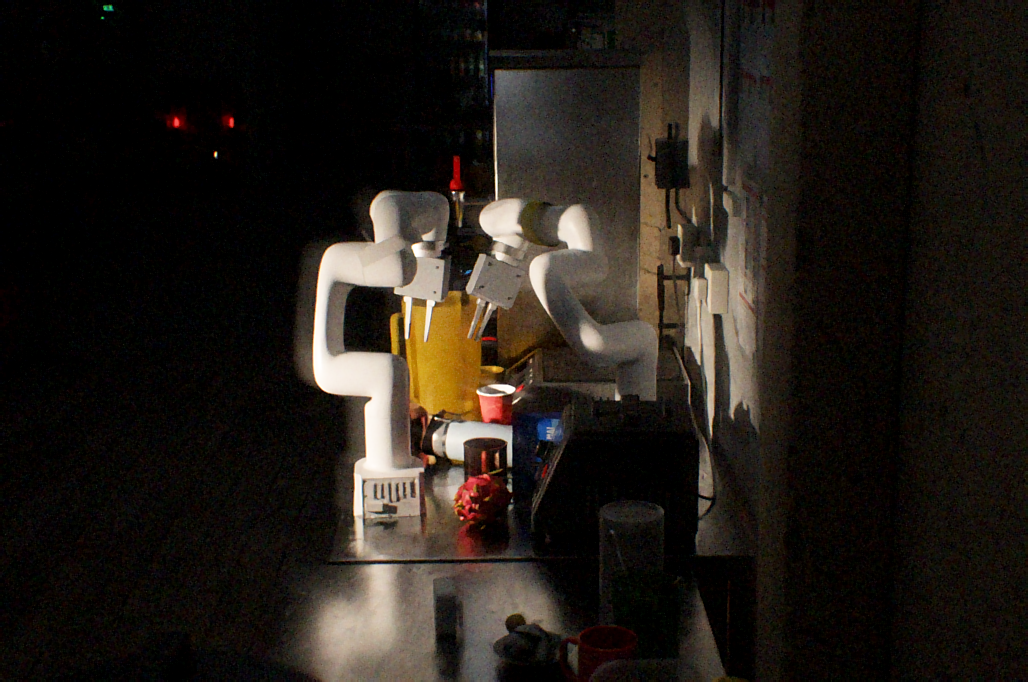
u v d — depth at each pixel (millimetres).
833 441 1755
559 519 2713
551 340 3691
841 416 1748
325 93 14837
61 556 4926
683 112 3766
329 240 10561
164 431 6234
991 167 1417
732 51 2880
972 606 1492
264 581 4702
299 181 13480
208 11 12967
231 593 4616
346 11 17179
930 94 1615
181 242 10519
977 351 1463
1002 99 1387
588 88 3554
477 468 2942
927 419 1636
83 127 12409
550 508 2709
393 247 2838
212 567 4817
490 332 5114
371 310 8395
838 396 1743
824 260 1706
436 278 3102
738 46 2878
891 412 1749
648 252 4350
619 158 3592
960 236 1513
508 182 3602
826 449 1757
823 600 1799
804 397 1742
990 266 1422
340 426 6275
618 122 3573
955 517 1542
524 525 2802
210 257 9969
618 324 3075
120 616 4467
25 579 4749
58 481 5645
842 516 1776
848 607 1802
